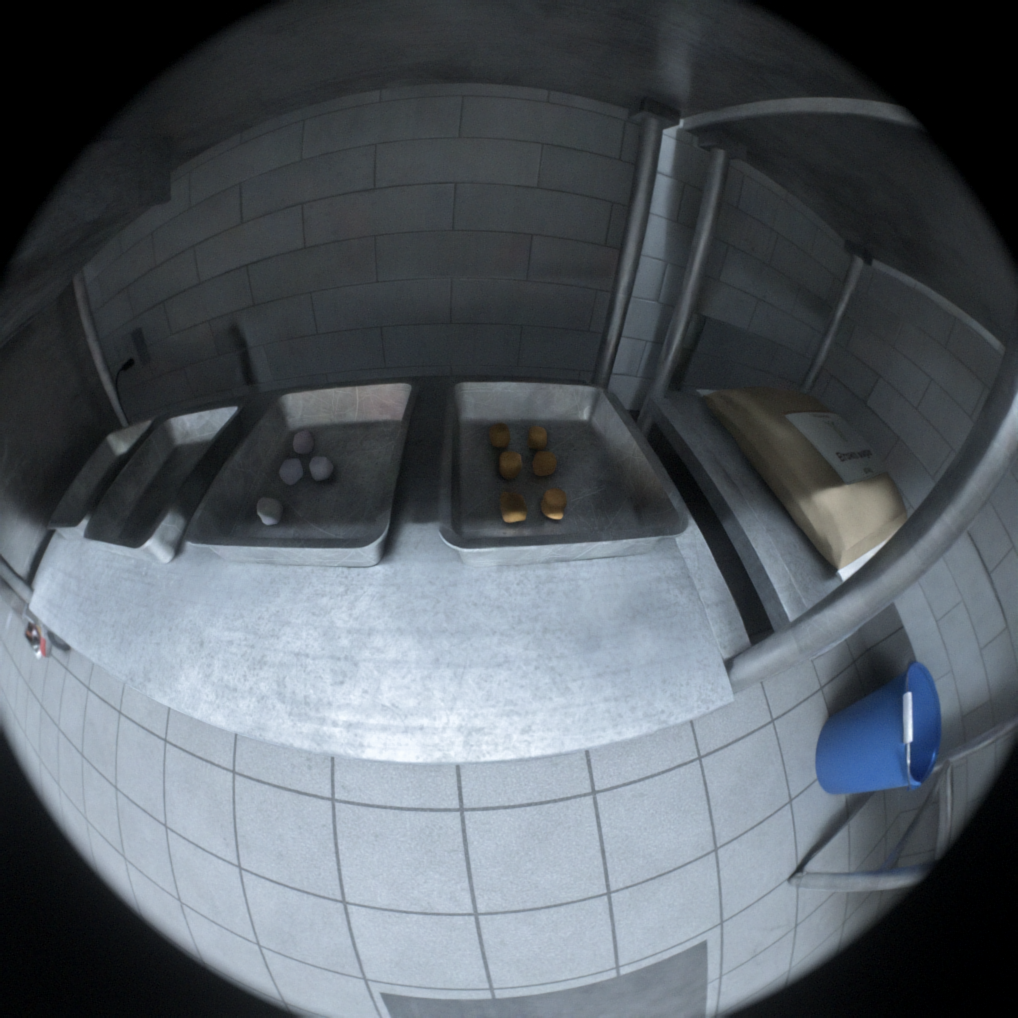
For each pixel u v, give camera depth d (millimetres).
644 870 242
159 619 220
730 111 145
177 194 183
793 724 388
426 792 337
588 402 534
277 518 336
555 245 496
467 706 241
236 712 189
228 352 526
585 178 387
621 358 697
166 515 264
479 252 497
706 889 185
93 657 136
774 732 386
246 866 146
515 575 336
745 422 499
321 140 250
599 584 336
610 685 261
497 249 496
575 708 245
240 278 412
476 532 369
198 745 274
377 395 479
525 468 454
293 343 563
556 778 369
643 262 521
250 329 506
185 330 439
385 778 342
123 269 223
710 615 313
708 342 663
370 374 661
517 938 156
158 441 378
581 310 605
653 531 308
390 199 388
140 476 333
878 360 427
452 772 366
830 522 331
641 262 521
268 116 143
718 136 218
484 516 387
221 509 303
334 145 268
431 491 409
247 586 282
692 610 318
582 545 294
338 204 369
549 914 193
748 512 437
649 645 289
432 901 201
